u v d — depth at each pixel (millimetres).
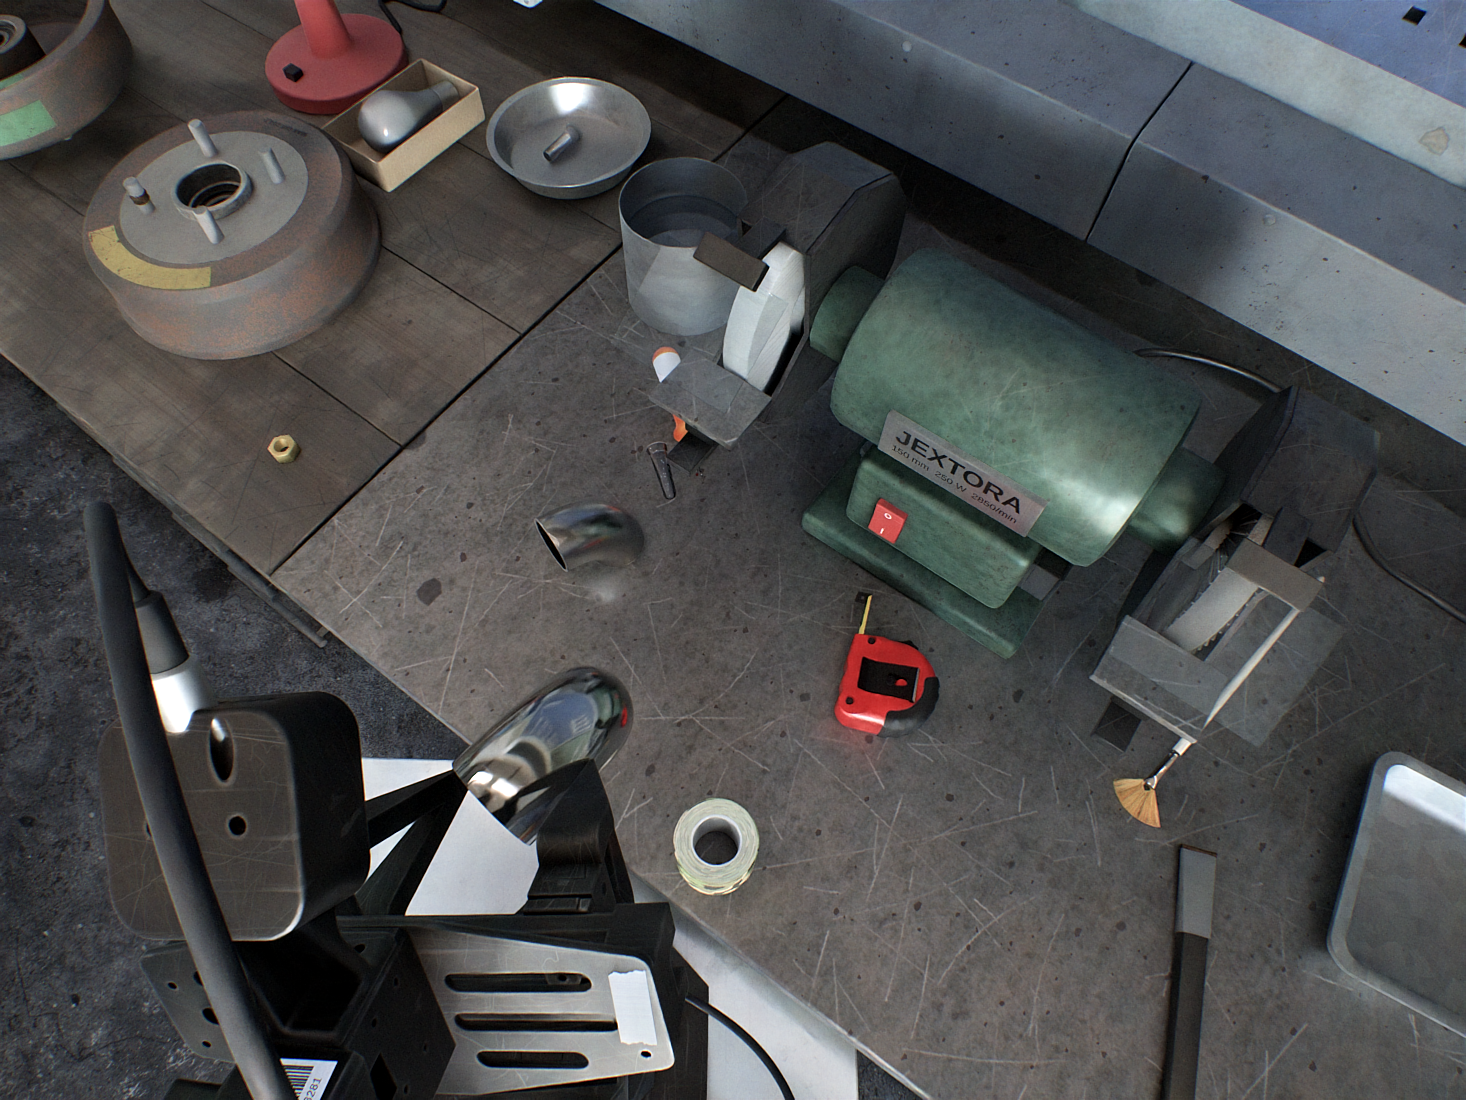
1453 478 724
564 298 786
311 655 1572
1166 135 632
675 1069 660
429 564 665
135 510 1690
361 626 642
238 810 177
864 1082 1301
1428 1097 521
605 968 224
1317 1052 532
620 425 724
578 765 335
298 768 177
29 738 1489
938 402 515
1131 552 684
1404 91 602
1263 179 615
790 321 582
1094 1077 525
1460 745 622
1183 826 593
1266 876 579
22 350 745
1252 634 657
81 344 748
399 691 1547
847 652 643
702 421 559
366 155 854
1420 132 614
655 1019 230
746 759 607
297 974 201
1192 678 492
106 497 1701
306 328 750
